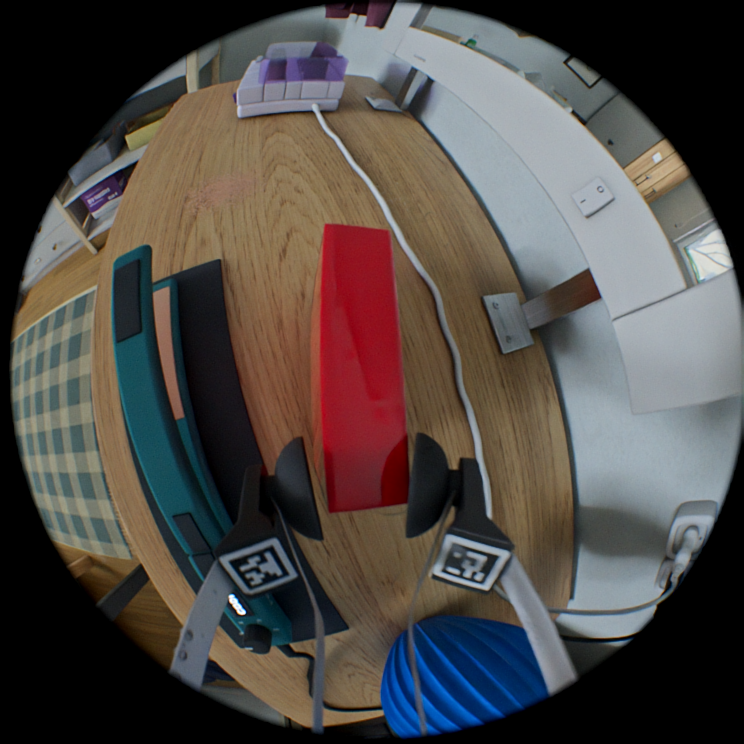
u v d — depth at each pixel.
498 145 0.225
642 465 0.161
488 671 0.065
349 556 0.165
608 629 0.125
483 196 0.290
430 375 0.210
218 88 0.218
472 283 0.244
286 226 0.200
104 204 0.538
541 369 0.251
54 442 0.459
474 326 0.233
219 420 0.157
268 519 0.073
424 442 0.085
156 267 0.160
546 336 0.273
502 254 0.269
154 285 0.147
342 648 0.139
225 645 0.107
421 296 0.223
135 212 0.155
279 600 0.138
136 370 0.101
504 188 0.253
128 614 0.367
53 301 0.534
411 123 0.297
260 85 0.163
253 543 0.053
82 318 0.625
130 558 0.516
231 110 0.212
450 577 0.058
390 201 0.238
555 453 0.238
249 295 0.181
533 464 0.226
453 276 0.238
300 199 0.210
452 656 0.090
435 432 0.202
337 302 0.092
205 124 0.196
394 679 0.087
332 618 0.144
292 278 0.193
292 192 0.209
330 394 0.086
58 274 0.549
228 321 0.173
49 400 0.480
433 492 0.074
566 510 0.233
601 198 0.105
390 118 0.286
